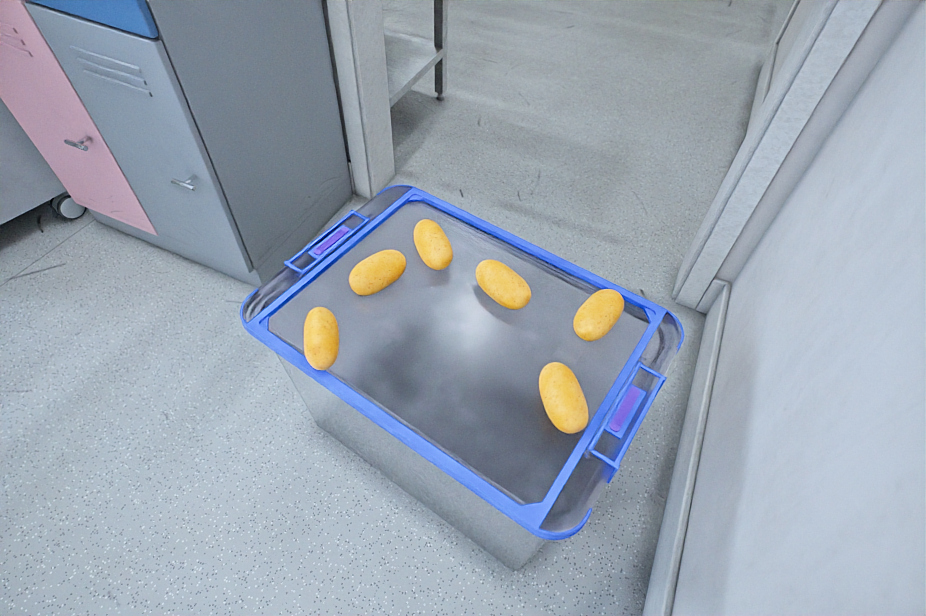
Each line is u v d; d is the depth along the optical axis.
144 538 1.006
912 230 0.561
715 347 1.167
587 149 1.831
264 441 1.133
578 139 1.868
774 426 0.717
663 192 1.693
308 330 0.778
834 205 0.809
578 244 1.534
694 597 0.774
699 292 1.343
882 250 0.607
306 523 1.028
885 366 0.513
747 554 0.654
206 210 1.196
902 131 0.679
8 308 1.343
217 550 0.994
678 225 1.595
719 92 2.093
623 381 0.782
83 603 0.938
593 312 0.816
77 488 1.063
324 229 1.550
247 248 1.276
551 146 1.838
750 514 0.688
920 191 0.577
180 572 0.970
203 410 1.176
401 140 1.841
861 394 0.535
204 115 1.024
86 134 1.188
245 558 0.987
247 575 0.969
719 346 1.170
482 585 0.967
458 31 2.382
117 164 1.227
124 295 1.378
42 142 1.305
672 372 1.265
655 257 1.508
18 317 1.326
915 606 0.375
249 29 1.053
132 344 1.282
